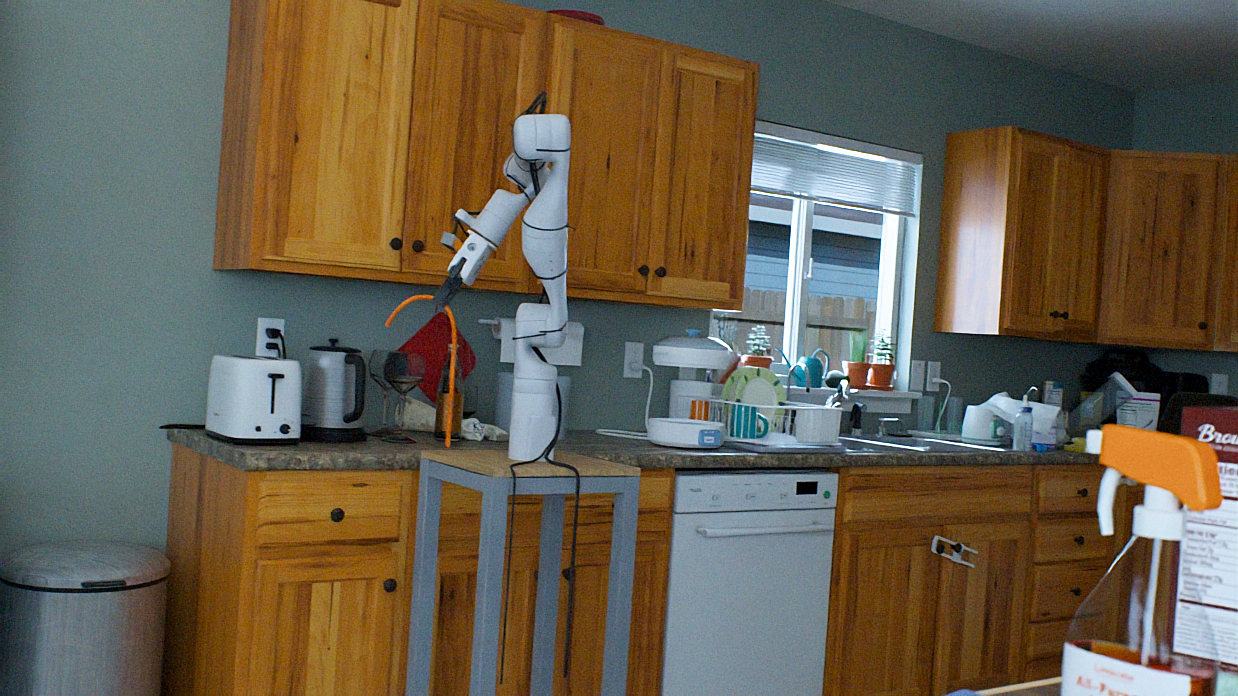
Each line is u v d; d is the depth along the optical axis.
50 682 2.574
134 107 3.002
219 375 2.788
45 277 2.904
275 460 2.594
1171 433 4.997
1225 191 4.703
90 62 2.939
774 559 3.449
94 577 2.594
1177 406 5.070
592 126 3.389
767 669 3.452
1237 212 4.639
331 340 2.986
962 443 4.290
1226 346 4.668
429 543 2.616
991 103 4.829
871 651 3.674
